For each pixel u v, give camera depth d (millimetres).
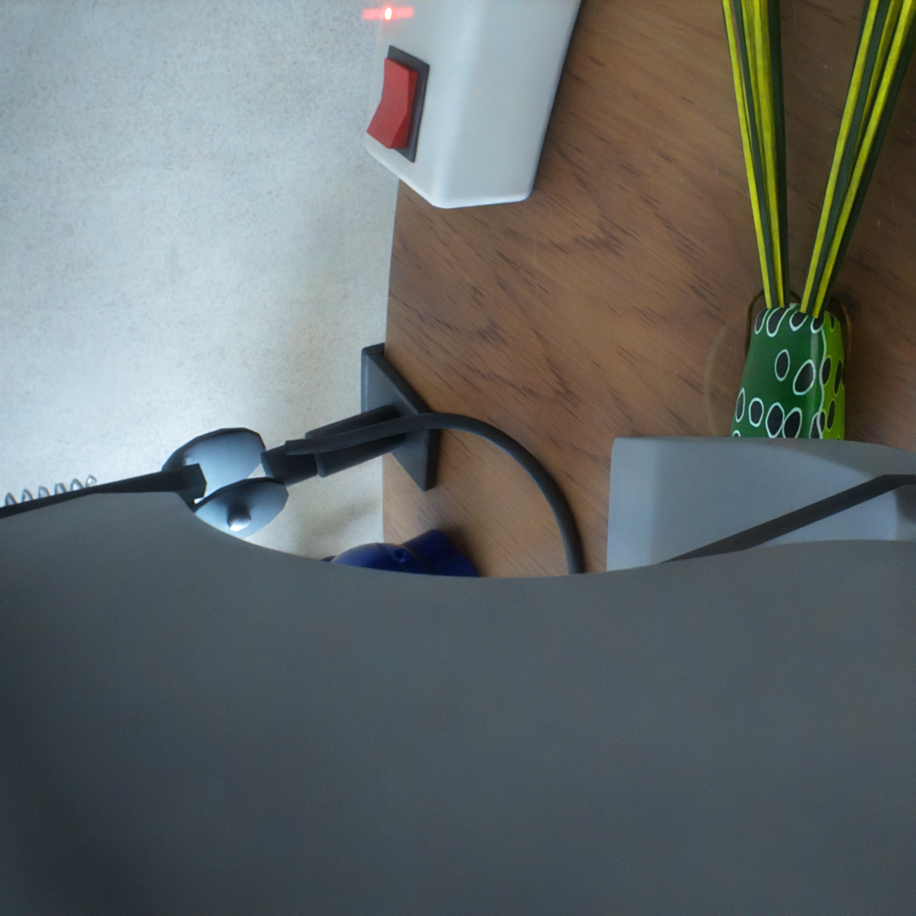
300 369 608
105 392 429
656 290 170
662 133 153
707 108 144
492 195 170
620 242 172
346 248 573
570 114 169
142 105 339
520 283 204
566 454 216
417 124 150
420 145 153
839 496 59
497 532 264
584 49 159
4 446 361
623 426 194
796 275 144
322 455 241
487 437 224
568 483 220
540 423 220
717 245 154
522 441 230
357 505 802
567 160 175
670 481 96
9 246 303
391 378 272
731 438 100
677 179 155
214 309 486
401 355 271
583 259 183
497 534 264
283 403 612
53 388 383
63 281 353
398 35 147
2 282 310
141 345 440
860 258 134
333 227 547
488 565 279
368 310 641
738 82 121
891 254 129
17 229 303
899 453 79
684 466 93
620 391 190
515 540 256
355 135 507
